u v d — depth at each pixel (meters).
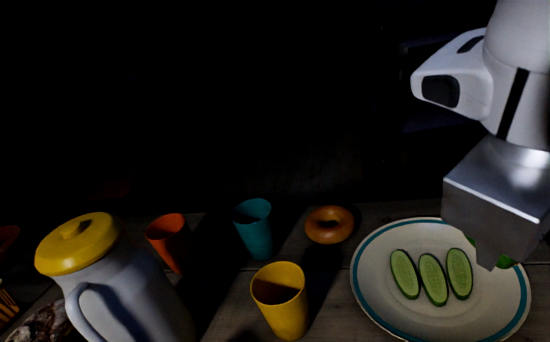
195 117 3.191
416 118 1.167
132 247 0.382
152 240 0.547
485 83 0.178
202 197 2.268
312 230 0.600
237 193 2.228
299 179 2.234
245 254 0.625
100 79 2.274
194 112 3.411
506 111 0.175
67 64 2.205
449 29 0.945
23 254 0.758
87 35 2.373
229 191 2.268
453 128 1.056
